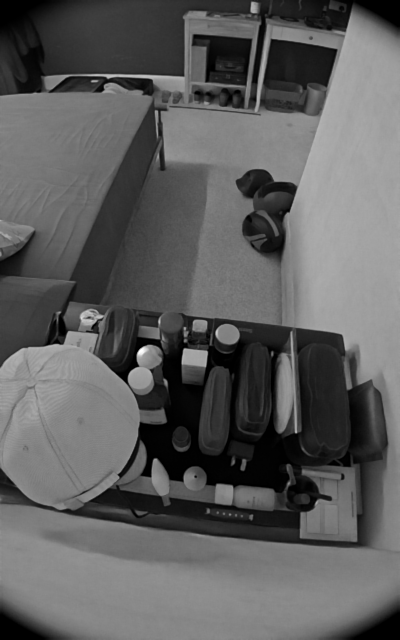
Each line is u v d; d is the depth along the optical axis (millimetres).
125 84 2616
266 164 2251
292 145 2416
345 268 902
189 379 698
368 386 653
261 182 1949
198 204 1984
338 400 580
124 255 1738
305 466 637
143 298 1590
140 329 796
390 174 679
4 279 901
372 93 778
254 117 2647
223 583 246
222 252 1773
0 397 321
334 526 574
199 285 1645
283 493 550
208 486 614
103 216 1212
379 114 738
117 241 1382
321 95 2541
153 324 807
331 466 637
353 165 899
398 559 393
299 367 631
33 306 843
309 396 588
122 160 1337
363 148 833
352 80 923
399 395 570
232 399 650
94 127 1495
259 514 590
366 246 781
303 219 1431
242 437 625
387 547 509
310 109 2667
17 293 848
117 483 599
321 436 540
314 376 598
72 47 2584
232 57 2511
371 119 785
